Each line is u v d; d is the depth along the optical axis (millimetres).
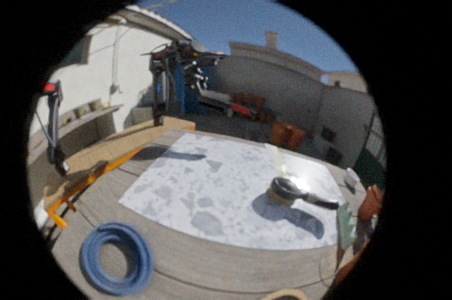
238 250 166
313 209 224
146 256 137
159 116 656
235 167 350
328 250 123
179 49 298
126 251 140
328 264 95
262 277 121
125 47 1045
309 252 138
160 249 158
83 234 129
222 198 257
